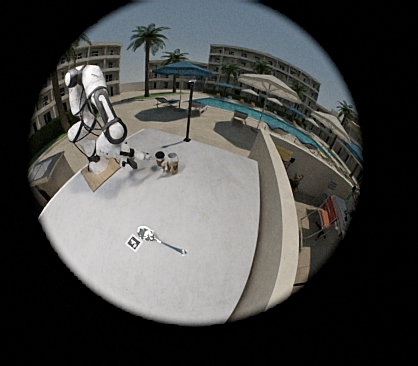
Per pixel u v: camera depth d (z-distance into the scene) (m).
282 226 0.373
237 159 0.896
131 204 0.471
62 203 0.279
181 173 0.701
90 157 0.479
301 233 0.912
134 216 0.424
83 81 0.201
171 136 1.090
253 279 0.264
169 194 0.564
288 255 0.229
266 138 1.305
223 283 0.213
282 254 0.246
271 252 0.322
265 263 0.297
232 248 0.351
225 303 0.121
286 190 0.578
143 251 0.301
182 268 0.271
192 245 0.362
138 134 1.071
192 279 0.232
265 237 0.464
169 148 0.913
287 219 0.400
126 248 0.287
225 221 0.465
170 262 0.286
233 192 0.616
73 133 0.305
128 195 0.508
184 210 0.499
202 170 0.745
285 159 1.398
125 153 0.456
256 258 0.398
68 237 0.160
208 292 0.179
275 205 0.548
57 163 0.565
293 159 1.477
